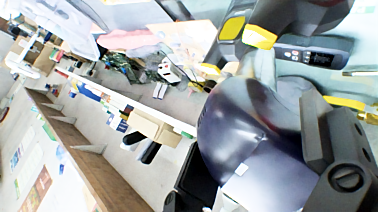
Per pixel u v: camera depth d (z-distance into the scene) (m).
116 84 1.408
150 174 0.880
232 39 0.257
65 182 1.287
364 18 0.289
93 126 1.363
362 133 0.077
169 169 0.829
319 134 0.069
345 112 0.075
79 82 1.243
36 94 2.100
